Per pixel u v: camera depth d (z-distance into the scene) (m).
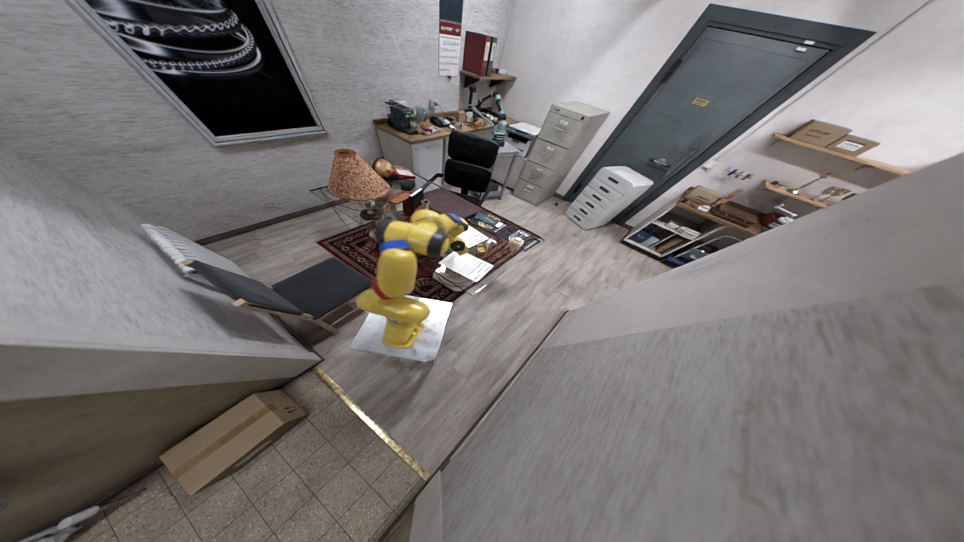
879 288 0.407
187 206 1.646
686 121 2.062
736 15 1.549
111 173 1.301
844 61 1.456
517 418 1.034
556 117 2.197
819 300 0.468
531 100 2.673
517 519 0.575
